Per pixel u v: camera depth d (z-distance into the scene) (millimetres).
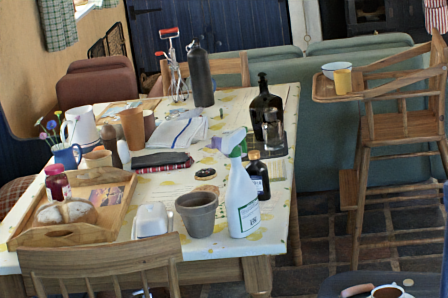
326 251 3971
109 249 2147
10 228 2649
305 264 3885
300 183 4241
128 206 2682
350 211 4017
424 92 3443
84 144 3091
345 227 4175
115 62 4284
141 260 2162
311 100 4099
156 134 3211
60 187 2719
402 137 3525
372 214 4268
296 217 3801
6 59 4131
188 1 6405
